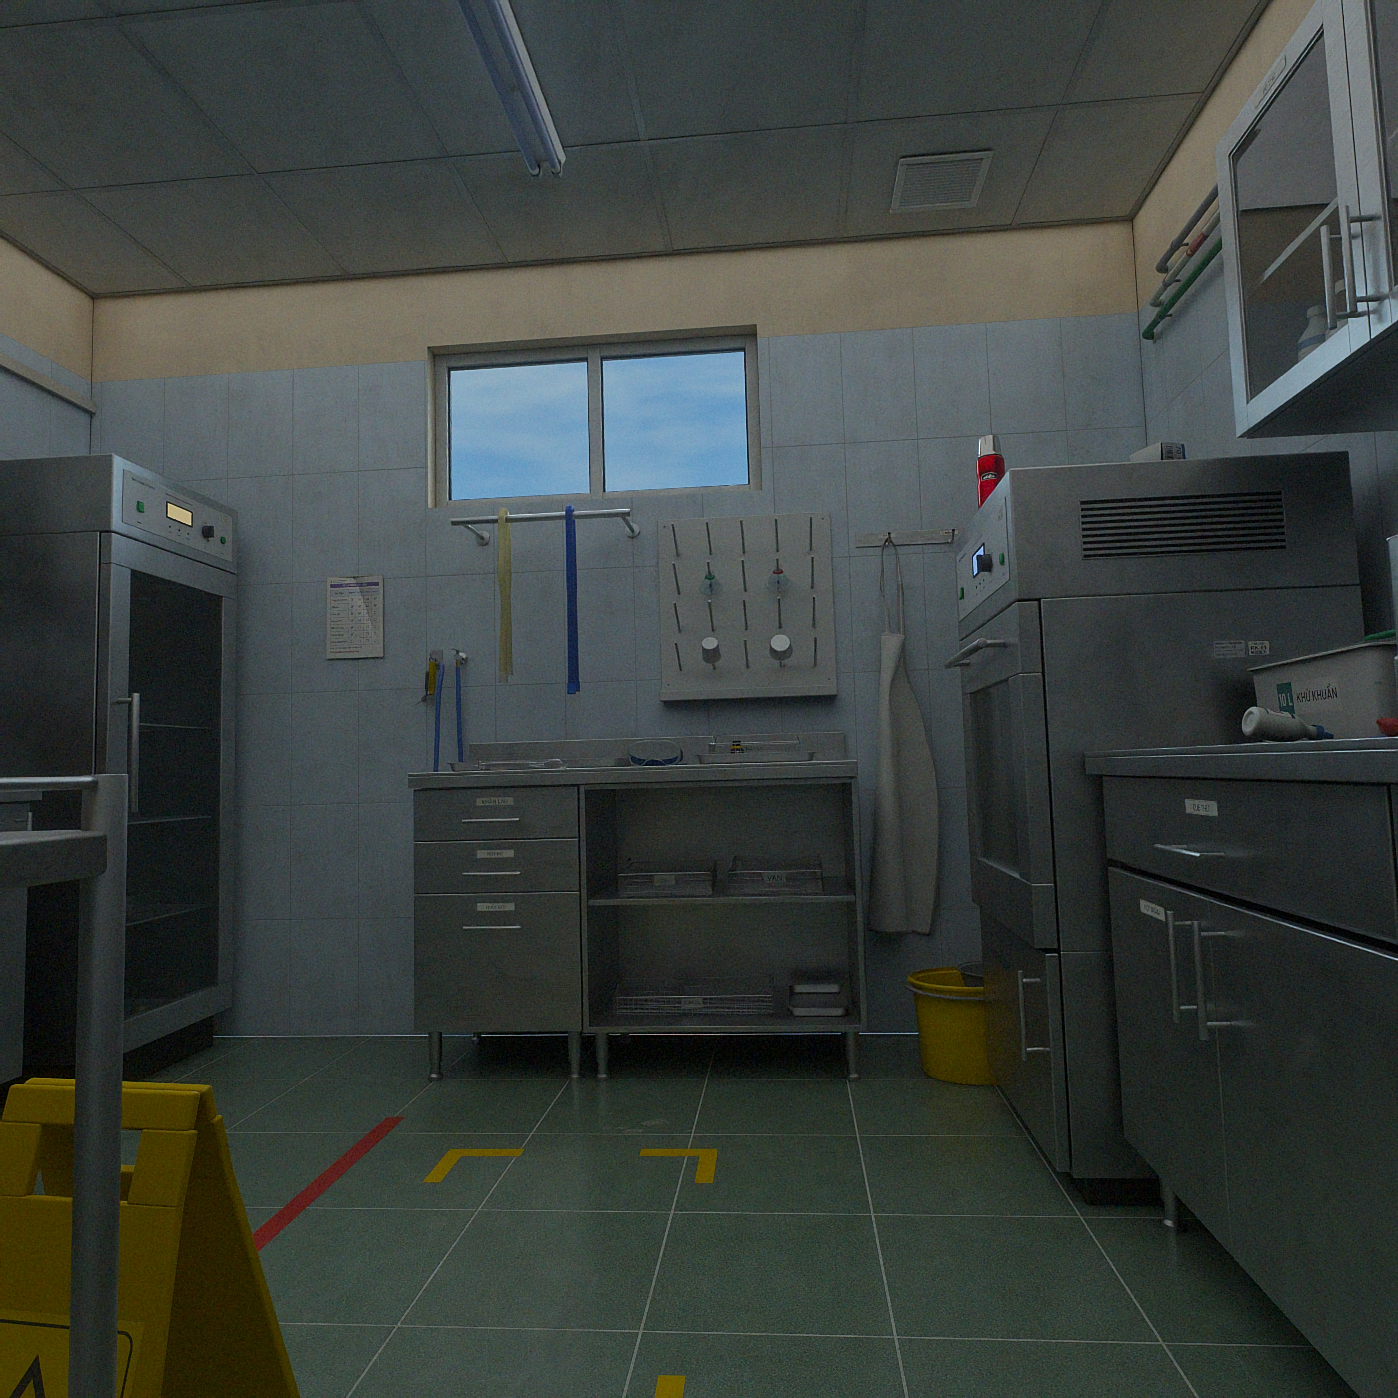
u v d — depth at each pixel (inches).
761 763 103.92
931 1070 103.89
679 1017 107.45
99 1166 22.51
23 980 95.04
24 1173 34.67
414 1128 93.27
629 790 125.37
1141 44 95.68
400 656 130.98
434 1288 64.01
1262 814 48.72
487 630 130.16
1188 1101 59.26
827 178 116.06
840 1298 61.43
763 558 127.06
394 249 128.98
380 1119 95.99
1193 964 57.81
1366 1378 41.35
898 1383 52.85
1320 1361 53.72
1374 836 39.44
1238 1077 52.40
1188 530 75.63
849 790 107.87
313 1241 71.01
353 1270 66.66
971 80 100.05
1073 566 76.23
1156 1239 67.79
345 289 135.90
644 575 128.81
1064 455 125.05
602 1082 105.47
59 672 105.23
